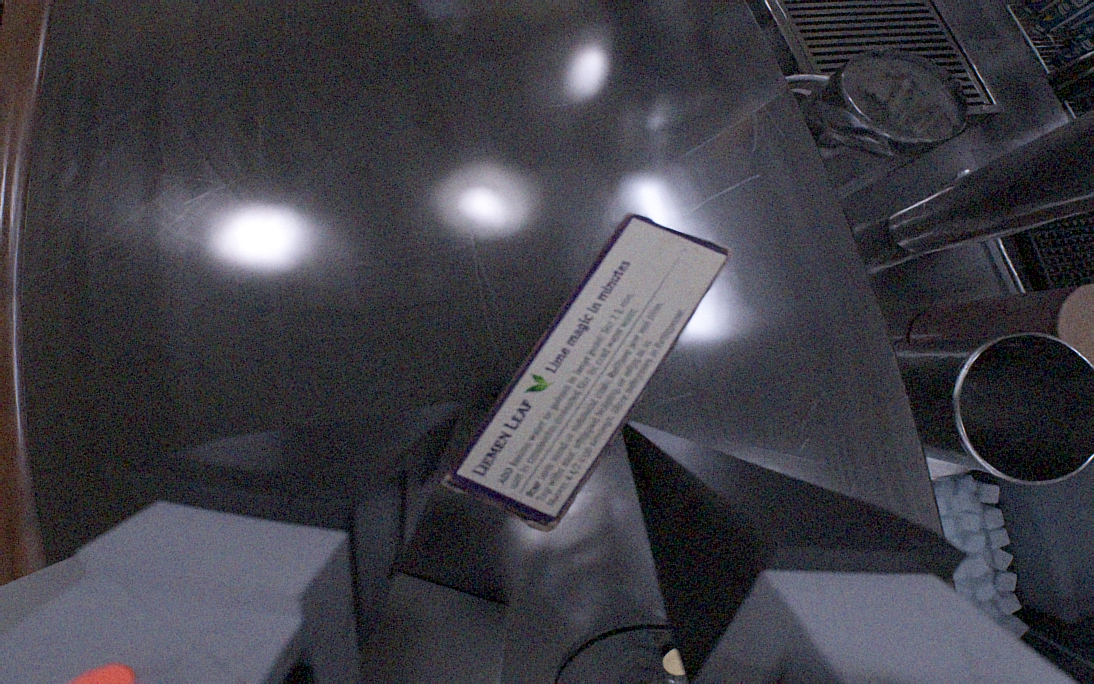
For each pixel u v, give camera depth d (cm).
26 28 16.7
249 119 15.8
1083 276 28.7
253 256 14.9
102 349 14.5
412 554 13.4
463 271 14.7
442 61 16.0
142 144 15.8
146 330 14.6
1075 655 31.4
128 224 15.2
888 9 30.1
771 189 15.0
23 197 15.7
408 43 16.2
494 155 15.3
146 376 14.3
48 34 17.2
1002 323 22.2
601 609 13.0
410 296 14.6
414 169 15.3
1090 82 69.1
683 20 16.2
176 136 15.8
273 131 15.7
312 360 14.3
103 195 15.5
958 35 29.5
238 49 16.4
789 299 14.4
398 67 16.0
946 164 31.0
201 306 14.7
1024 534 35.4
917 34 30.1
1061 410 17.3
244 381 14.3
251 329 14.5
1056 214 19.4
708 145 15.3
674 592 5.1
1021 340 17.3
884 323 14.3
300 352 14.4
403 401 14.1
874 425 13.7
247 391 14.2
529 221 14.9
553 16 16.3
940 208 25.2
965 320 24.7
